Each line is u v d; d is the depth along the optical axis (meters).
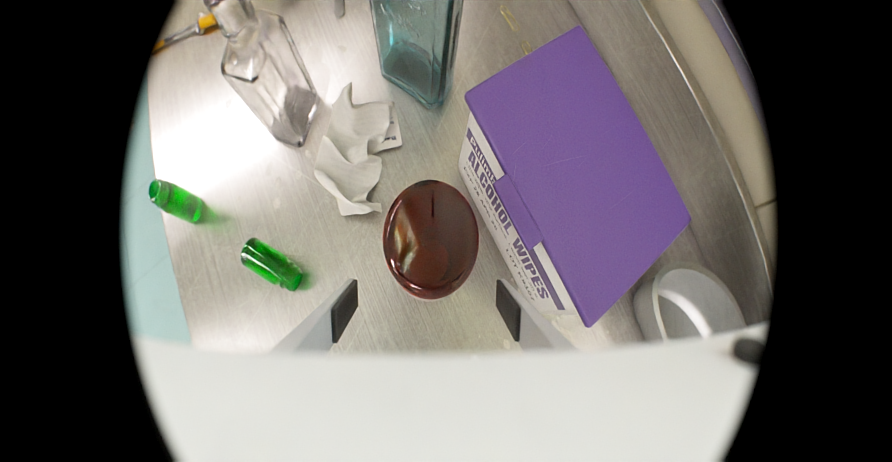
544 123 0.185
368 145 0.259
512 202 0.174
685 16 0.223
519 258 0.221
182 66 0.267
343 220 0.256
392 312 0.246
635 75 0.282
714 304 0.247
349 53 0.284
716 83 0.221
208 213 0.245
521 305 0.106
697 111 0.235
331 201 0.258
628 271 0.174
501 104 0.185
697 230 0.279
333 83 0.277
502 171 0.185
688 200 0.277
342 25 0.289
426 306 0.250
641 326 0.255
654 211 0.183
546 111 0.187
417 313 0.248
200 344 0.226
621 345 0.259
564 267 0.171
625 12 0.262
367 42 0.288
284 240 0.248
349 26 0.289
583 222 0.176
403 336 0.244
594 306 0.168
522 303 0.108
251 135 0.261
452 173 0.272
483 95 0.185
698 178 0.258
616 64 0.298
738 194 0.223
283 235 0.249
